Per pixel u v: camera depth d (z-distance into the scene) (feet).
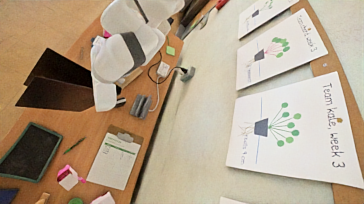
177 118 2.610
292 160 0.793
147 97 3.015
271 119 1.051
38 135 1.812
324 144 0.675
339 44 0.820
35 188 1.650
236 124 1.337
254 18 1.838
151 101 3.121
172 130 2.561
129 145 2.644
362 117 0.577
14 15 3.583
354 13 0.800
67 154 2.022
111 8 0.828
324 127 0.711
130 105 2.867
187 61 3.632
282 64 1.166
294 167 0.763
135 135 2.763
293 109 0.931
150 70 3.343
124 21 0.882
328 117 0.711
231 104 1.585
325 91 0.779
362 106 0.610
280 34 1.316
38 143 1.787
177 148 2.135
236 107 1.437
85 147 2.212
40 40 3.884
